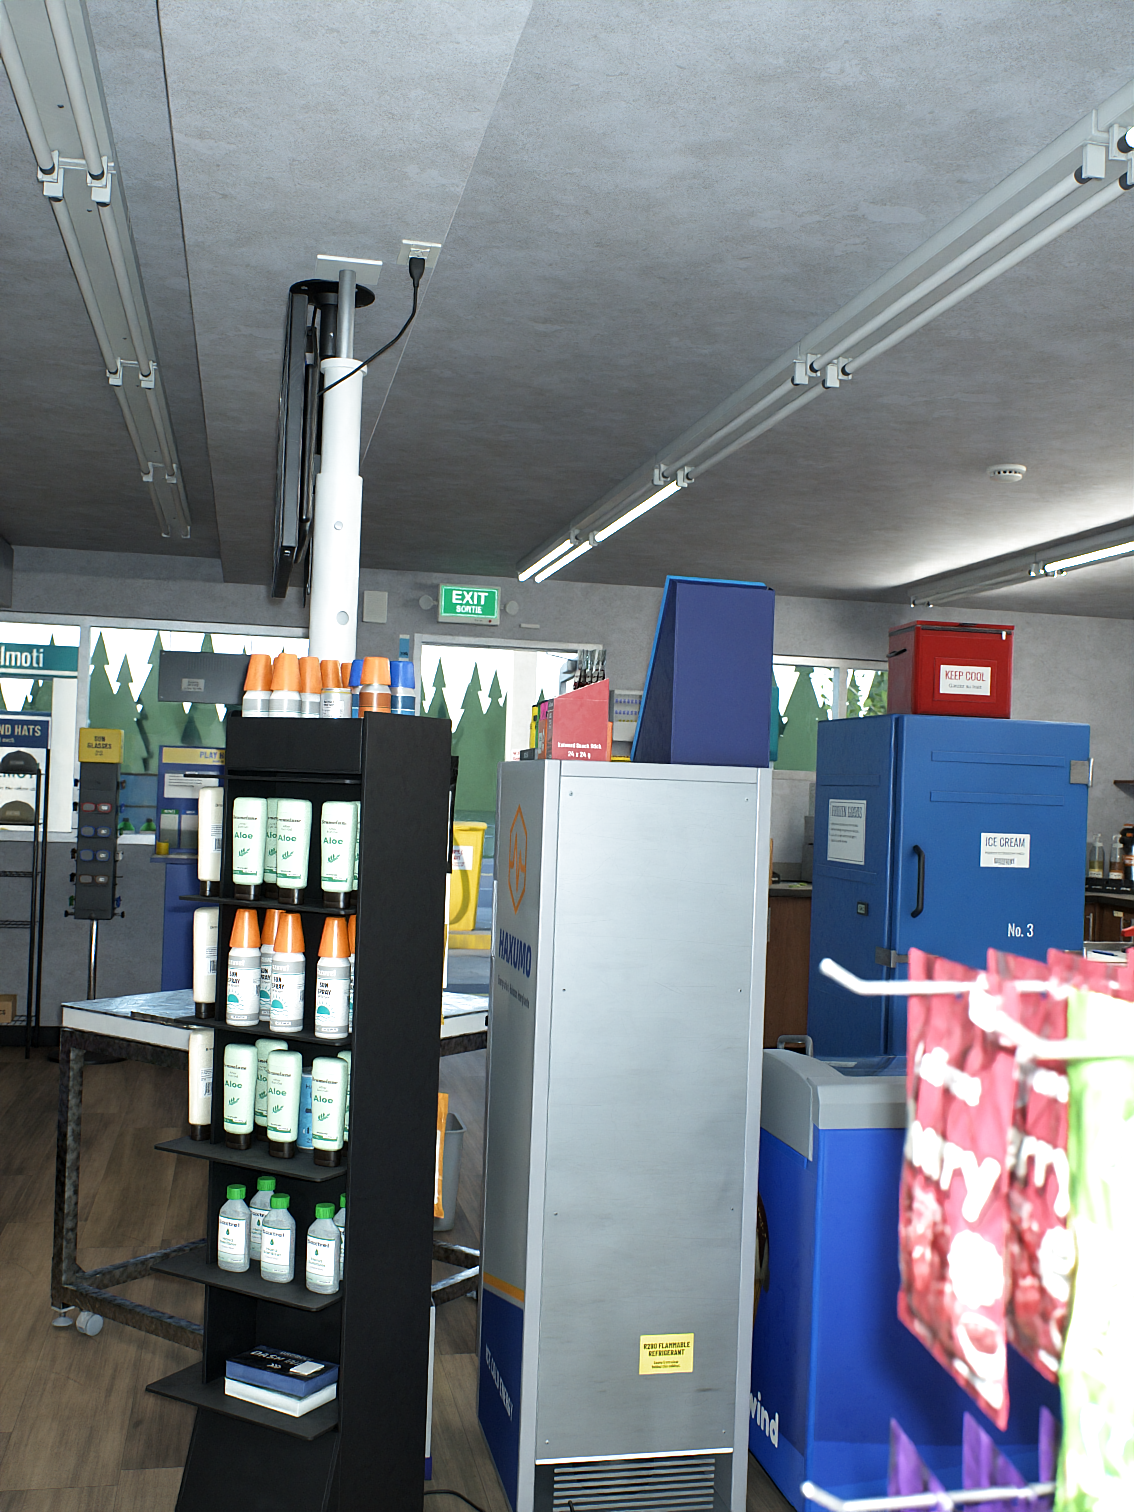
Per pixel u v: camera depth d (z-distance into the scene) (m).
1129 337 3.463
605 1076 2.698
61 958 7.371
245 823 2.473
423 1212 2.540
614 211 2.828
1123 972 0.672
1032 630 8.510
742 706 2.793
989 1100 0.621
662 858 2.724
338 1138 2.376
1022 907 4.542
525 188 2.733
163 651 7.520
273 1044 2.522
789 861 8.185
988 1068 0.626
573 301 3.363
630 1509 2.705
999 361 3.695
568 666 8.203
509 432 4.636
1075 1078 0.588
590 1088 2.692
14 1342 3.530
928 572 7.156
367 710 2.486
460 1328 3.743
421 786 2.506
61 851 7.375
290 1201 2.569
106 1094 6.307
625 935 2.708
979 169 2.574
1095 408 4.095
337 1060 2.380
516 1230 2.766
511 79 2.309
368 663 2.493
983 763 4.518
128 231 2.895
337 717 2.453
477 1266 3.883
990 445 4.568
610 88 2.328
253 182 2.445
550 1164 2.675
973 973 0.652
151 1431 3.080
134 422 4.330
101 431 4.811
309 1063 2.559
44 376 4.157
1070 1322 0.566
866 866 4.648
